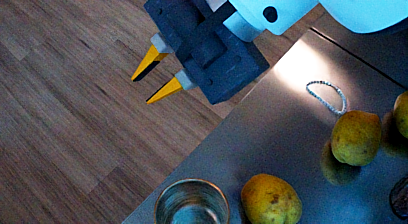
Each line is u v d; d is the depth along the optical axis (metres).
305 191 0.587
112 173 1.532
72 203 1.474
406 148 0.609
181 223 0.573
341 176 0.595
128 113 1.670
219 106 1.660
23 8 2.046
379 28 0.242
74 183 1.518
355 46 0.724
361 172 0.595
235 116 0.664
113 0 2.024
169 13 0.369
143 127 1.631
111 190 1.495
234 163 0.620
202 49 0.356
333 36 0.739
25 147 1.612
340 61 0.708
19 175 1.546
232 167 0.617
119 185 1.504
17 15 2.022
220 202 0.551
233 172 0.612
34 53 1.876
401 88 0.669
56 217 1.447
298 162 0.613
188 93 1.703
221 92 0.365
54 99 1.729
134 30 1.907
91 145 1.601
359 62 0.704
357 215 0.560
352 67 0.699
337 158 0.583
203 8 0.367
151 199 0.597
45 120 1.676
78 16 1.983
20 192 1.506
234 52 0.357
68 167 1.555
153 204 0.593
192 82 0.386
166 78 1.750
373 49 0.718
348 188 0.583
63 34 1.926
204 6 0.366
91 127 1.645
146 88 1.730
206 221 0.573
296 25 1.863
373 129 0.556
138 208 0.591
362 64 0.701
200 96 1.692
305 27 1.854
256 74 0.369
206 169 0.618
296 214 0.518
